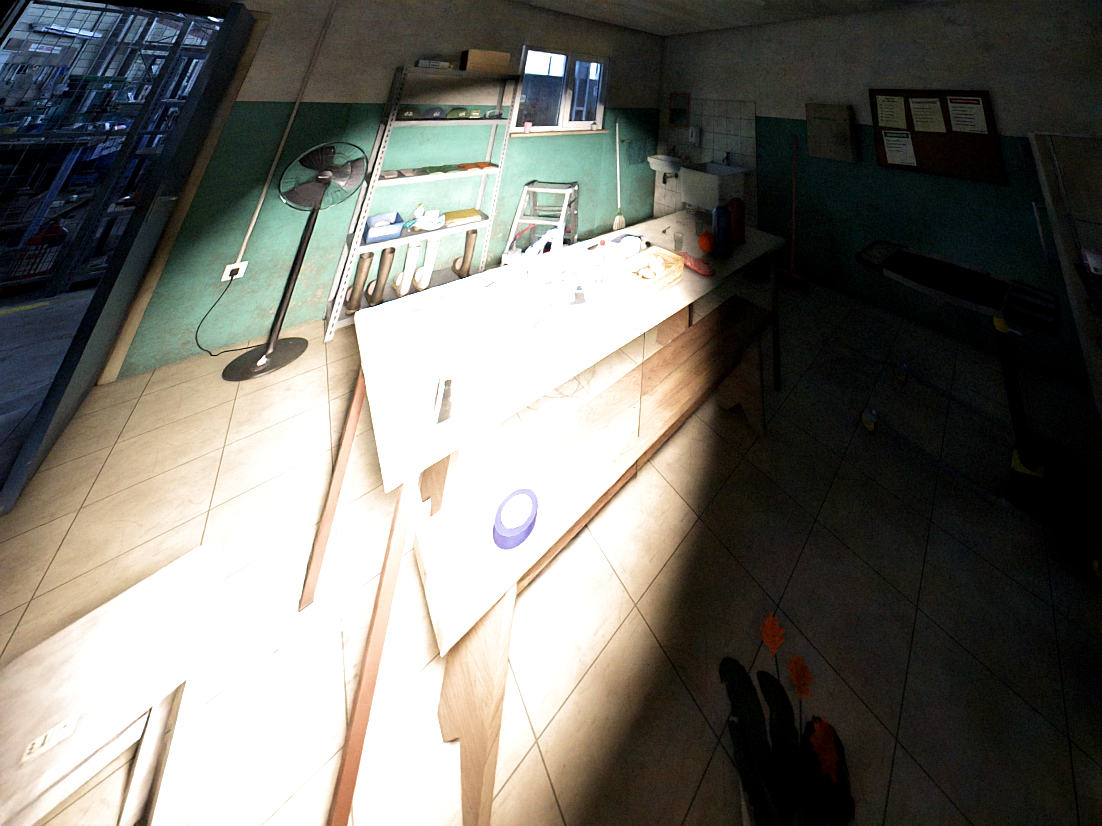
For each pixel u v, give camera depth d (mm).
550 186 3021
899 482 1443
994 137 2482
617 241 1949
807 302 2725
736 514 1304
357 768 662
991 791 795
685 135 4439
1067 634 1042
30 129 3555
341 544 1165
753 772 607
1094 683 954
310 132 2376
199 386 1730
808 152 3351
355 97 2575
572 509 939
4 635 945
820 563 1176
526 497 944
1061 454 1444
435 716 855
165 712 752
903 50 3021
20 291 2377
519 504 940
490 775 732
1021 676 960
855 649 993
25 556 1099
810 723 656
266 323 2108
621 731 847
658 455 1505
